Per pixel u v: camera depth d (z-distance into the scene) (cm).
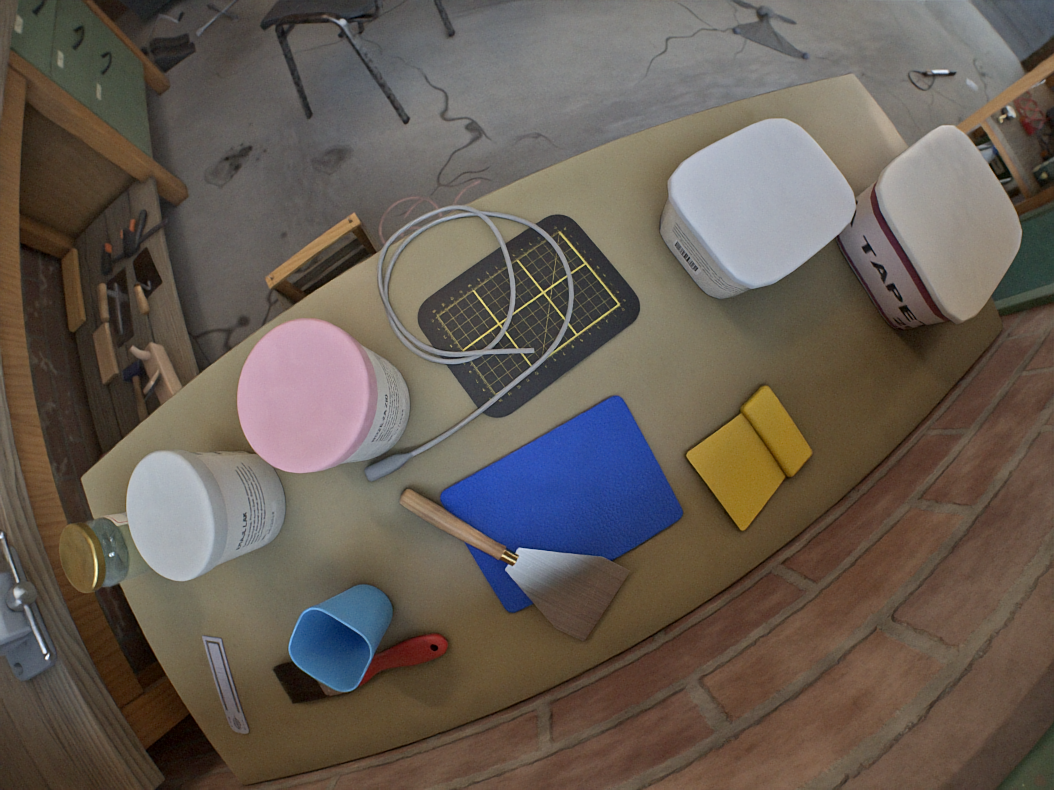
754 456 38.0
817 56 137.0
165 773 43.8
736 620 32.9
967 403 35.3
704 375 39.3
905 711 14.3
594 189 40.6
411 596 37.4
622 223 40.3
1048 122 78.5
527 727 32.9
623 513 37.8
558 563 36.7
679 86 132.8
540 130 130.2
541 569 36.7
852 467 38.7
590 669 38.1
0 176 44.1
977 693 11.9
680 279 40.0
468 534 36.1
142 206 105.9
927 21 144.6
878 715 15.3
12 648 27.6
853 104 42.6
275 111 131.0
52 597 33.0
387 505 38.1
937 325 40.2
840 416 39.1
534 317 39.3
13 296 44.9
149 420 38.3
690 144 41.3
